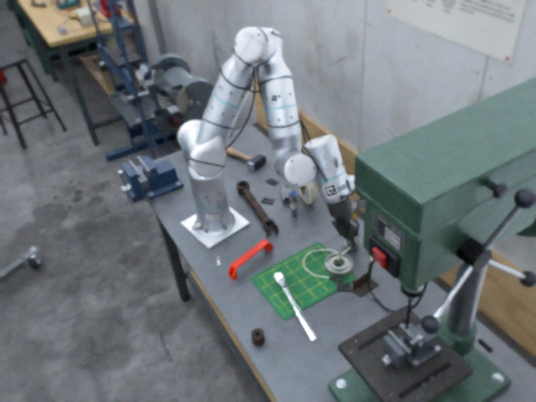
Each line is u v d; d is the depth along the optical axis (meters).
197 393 2.457
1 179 3.926
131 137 4.010
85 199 3.669
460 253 0.975
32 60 5.587
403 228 0.885
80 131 4.396
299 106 2.166
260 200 2.106
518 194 0.853
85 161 4.041
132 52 3.397
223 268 1.827
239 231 1.971
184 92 2.560
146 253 3.204
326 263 1.788
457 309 1.294
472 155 0.902
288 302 1.686
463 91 1.357
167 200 2.149
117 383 2.531
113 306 2.900
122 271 3.101
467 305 1.270
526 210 1.041
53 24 3.867
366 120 1.780
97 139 4.180
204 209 1.885
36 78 4.110
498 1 1.172
